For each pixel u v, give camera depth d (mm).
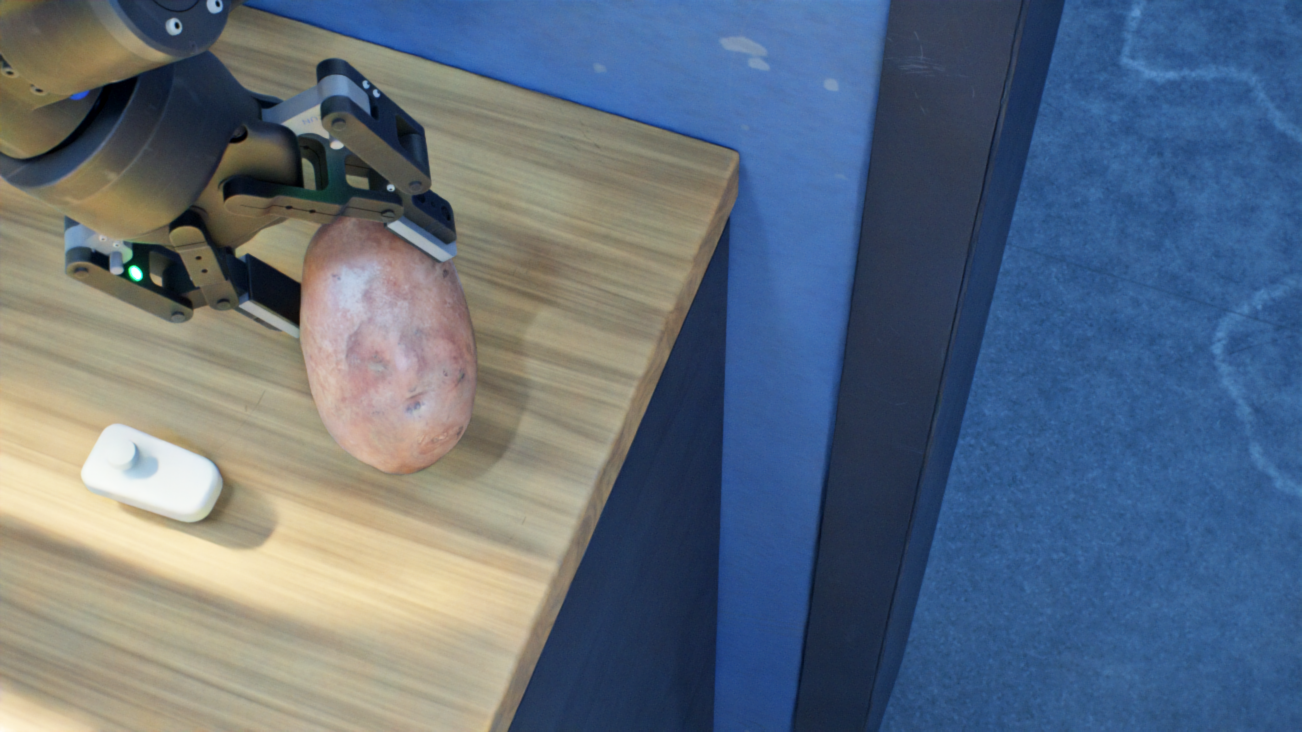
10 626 809
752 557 1290
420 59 948
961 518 1816
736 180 929
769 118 893
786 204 944
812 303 1008
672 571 1106
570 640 887
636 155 918
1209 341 1901
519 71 933
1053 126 2027
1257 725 1713
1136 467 1837
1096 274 1940
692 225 898
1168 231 1963
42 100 640
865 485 1133
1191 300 1924
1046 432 1857
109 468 823
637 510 946
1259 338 1901
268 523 830
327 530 828
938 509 1448
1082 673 1740
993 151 841
